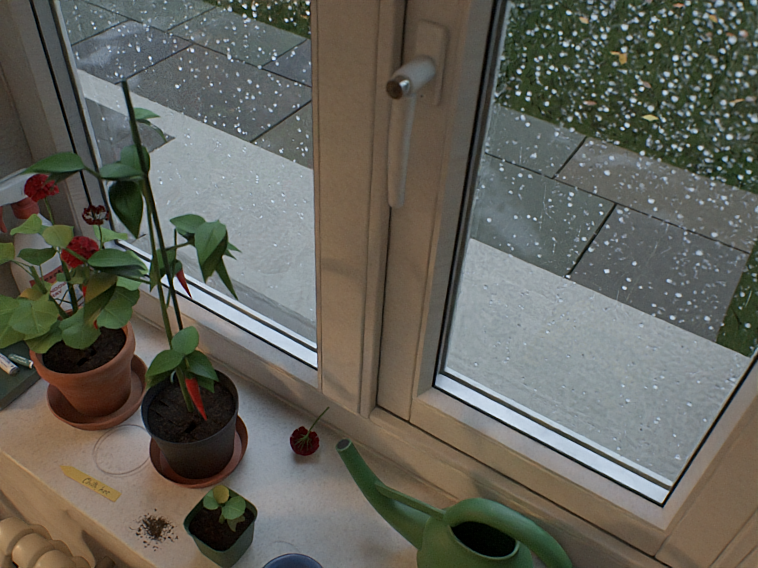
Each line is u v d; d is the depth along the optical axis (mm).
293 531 907
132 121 615
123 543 888
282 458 981
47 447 977
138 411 1025
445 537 802
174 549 883
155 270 746
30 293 908
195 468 921
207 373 766
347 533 908
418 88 581
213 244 648
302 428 992
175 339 766
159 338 1124
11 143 1013
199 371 764
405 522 847
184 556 877
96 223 822
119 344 971
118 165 626
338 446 831
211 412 914
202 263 639
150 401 921
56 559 1034
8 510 1418
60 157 580
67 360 947
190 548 885
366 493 849
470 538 905
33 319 803
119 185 627
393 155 615
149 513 915
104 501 924
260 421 1022
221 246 661
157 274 749
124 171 621
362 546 897
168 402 922
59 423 1005
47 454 969
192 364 769
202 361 773
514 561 784
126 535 893
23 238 1026
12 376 1050
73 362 944
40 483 947
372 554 890
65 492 931
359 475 839
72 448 977
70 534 1215
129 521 906
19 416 1010
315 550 890
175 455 895
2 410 1016
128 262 724
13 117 999
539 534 747
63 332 843
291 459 981
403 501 835
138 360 1058
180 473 941
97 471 954
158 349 1108
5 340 808
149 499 929
